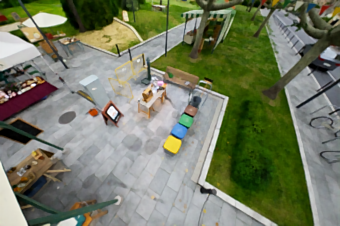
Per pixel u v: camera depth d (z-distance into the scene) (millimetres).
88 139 3595
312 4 3066
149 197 2750
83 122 3983
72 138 3578
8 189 866
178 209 2636
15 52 2927
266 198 2756
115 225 2382
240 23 16211
